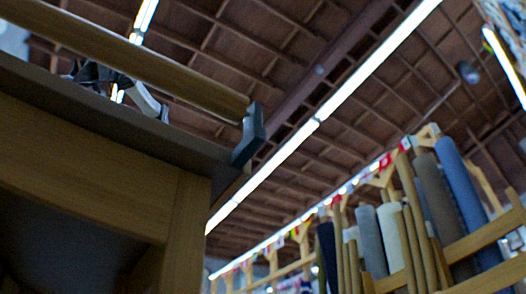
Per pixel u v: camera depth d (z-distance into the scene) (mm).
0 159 322
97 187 407
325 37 4505
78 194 380
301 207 8135
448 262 1112
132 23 3856
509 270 720
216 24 4045
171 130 500
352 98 5271
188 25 4230
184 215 476
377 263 1526
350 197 8410
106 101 448
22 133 369
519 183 5379
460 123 6313
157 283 387
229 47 4594
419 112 5721
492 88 5424
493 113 6108
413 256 1165
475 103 5820
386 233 1542
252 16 4214
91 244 821
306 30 4223
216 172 549
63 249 877
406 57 4877
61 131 420
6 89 378
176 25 4206
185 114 5595
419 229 1195
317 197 7817
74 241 813
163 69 454
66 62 4395
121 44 421
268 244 4847
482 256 1017
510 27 2243
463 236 1166
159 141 484
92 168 421
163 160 521
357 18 3982
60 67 4447
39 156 370
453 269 1116
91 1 3533
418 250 1161
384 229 1568
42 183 350
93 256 902
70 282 1229
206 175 555
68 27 378
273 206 8359
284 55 4660
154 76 452
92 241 802
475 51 4489
